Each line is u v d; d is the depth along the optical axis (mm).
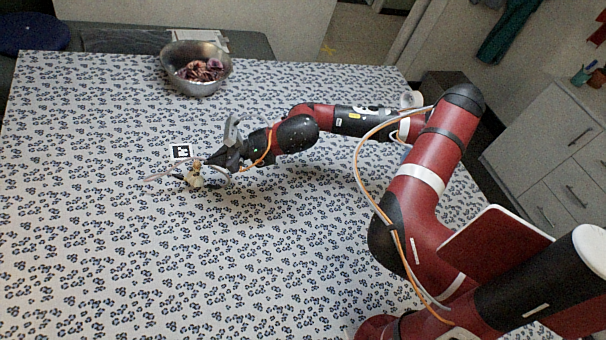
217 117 1280
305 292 967
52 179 976
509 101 3137
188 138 1186
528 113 2567
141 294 857
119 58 1333
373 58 3571
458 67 3295
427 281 693
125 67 1313
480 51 3167
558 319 586
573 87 2341
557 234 2456
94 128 1113
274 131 922
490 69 3277
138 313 831
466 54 3186
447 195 1343
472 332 624
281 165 1220
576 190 2325
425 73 3215
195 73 1304
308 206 1145
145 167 1075
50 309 790
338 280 1014
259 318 895
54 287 819
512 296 546
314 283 990
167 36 1920
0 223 872
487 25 2979
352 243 1102
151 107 1227
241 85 1421
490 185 2841
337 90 1568
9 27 1630
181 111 1252
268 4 2221
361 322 957
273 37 2420
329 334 915
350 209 1182
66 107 1134
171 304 861
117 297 840
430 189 748
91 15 1949
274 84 1479
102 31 1782
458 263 626
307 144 921
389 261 708
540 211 2504
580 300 483
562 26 2705
